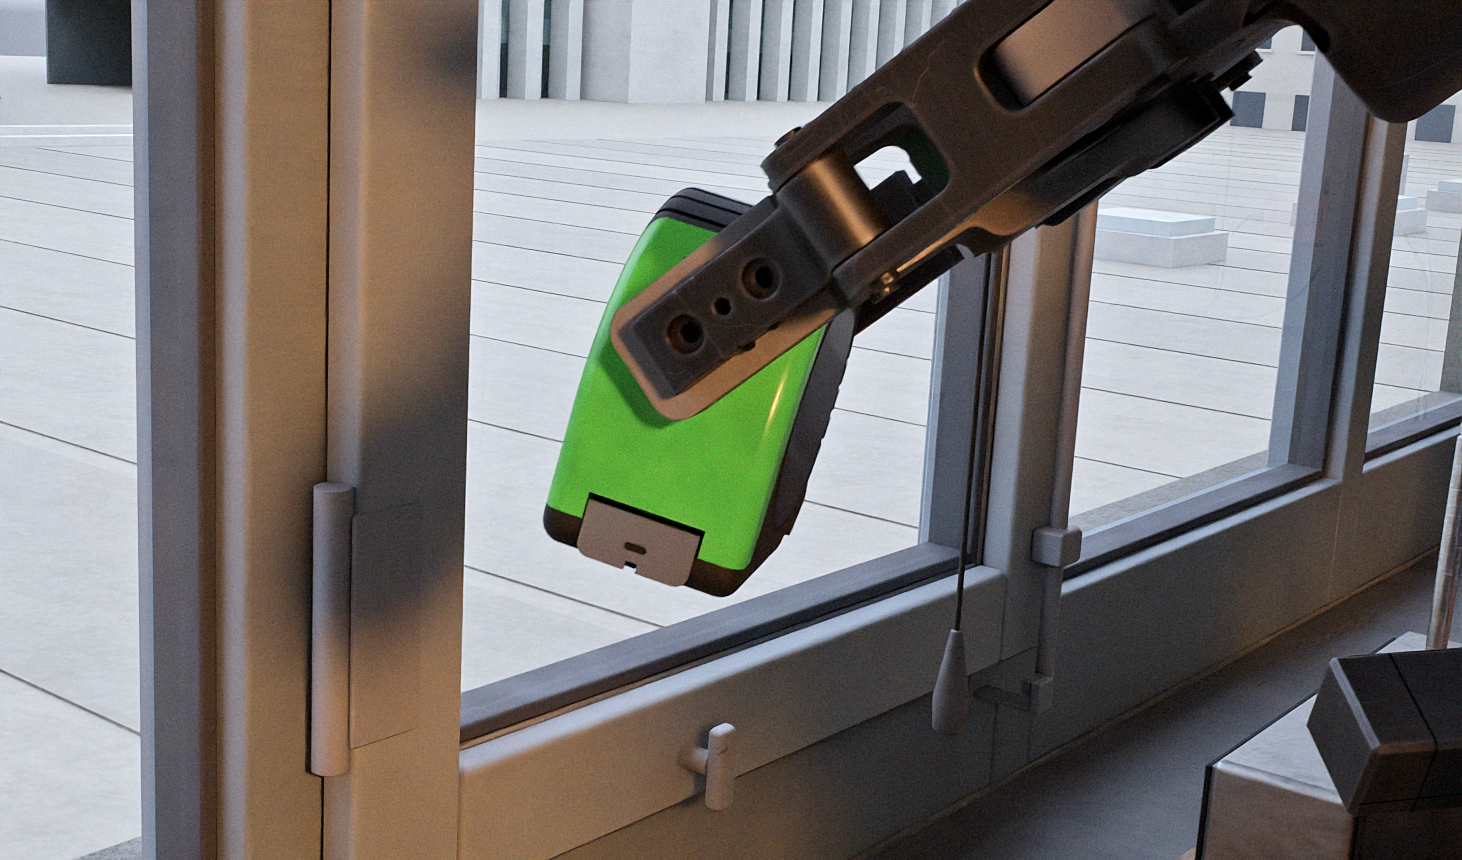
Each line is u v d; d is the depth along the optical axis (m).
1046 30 0.259
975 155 0.266
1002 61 0.264
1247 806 0.704
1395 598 1.636
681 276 0.312
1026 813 1.135
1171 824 1.130
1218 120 0.326
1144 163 0.304
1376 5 0.277
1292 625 1.541
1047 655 1.115
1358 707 0.445
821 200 0.275
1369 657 0.457
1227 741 1.272
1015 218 0.297
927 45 0.265
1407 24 0.279
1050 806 1.147
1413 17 0.278
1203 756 1.243
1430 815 0.755
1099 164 0.299
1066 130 0.260
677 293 0.305
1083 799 1.161
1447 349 2.692
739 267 0.301
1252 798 0.702
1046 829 1.113
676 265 0.312
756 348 0.310
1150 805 1.157
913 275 0.380
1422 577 1.708
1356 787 0.446
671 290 0.313
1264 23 0.299
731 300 0.302
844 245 0.275
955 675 0.808
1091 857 1.078
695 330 0.313
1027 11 0.259
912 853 1.070
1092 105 0.259
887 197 0.379
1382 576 1.704
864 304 0.384
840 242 0.275
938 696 0.811
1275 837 0.699
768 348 0.309
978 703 1.133
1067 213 0.356
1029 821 1.123
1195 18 0.279
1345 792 0.452
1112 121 0.295
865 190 0.278
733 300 0.302
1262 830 0.701
